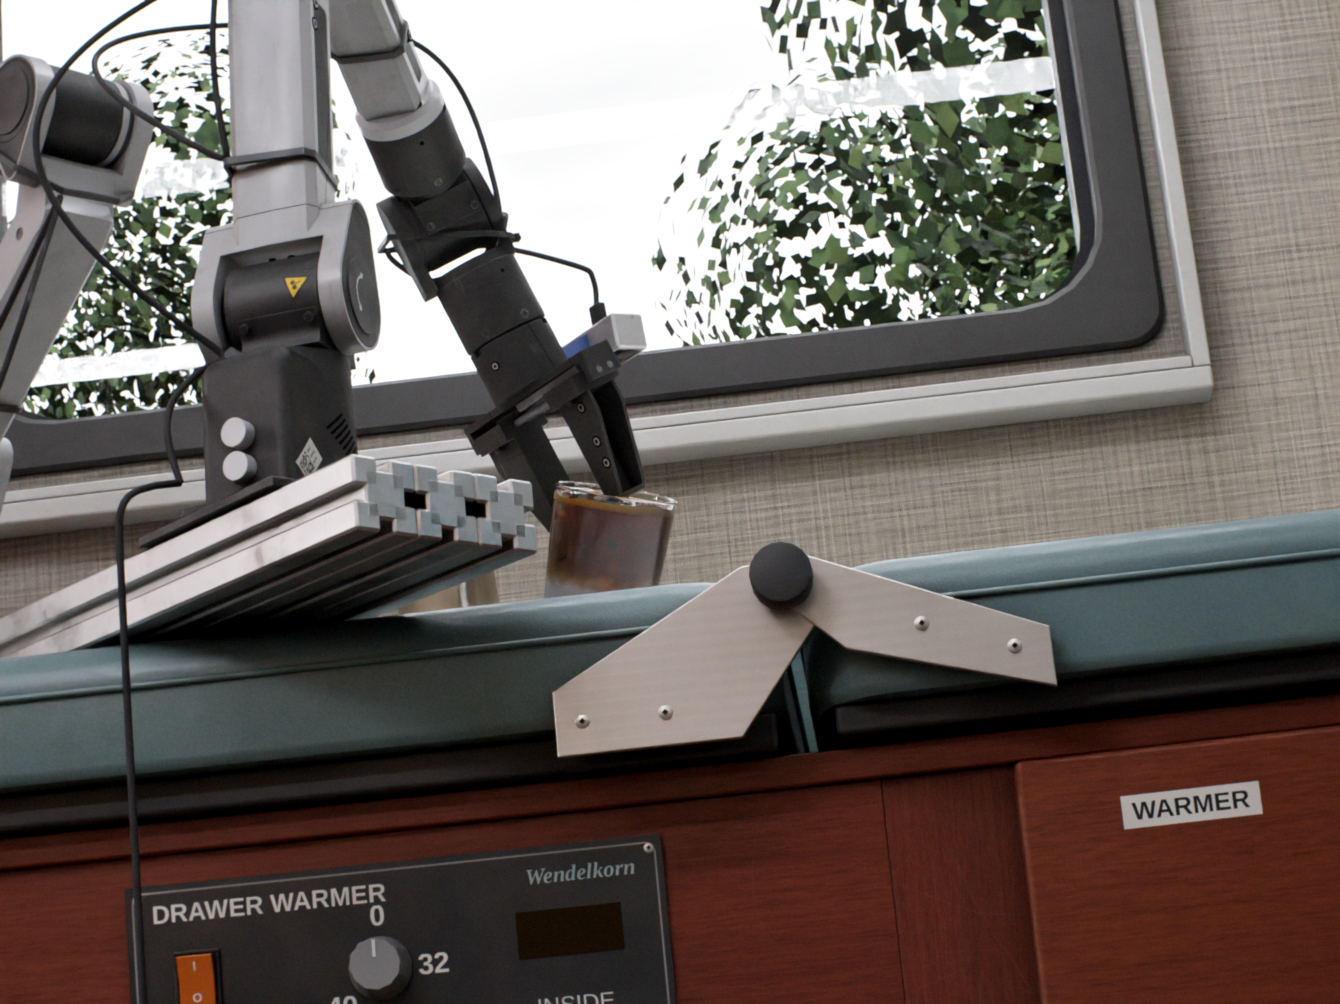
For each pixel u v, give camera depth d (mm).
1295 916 1639
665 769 1703
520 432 2069
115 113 1960
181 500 2423
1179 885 1649
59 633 1769
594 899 1689
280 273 1718
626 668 1677
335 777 1702
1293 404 2416
